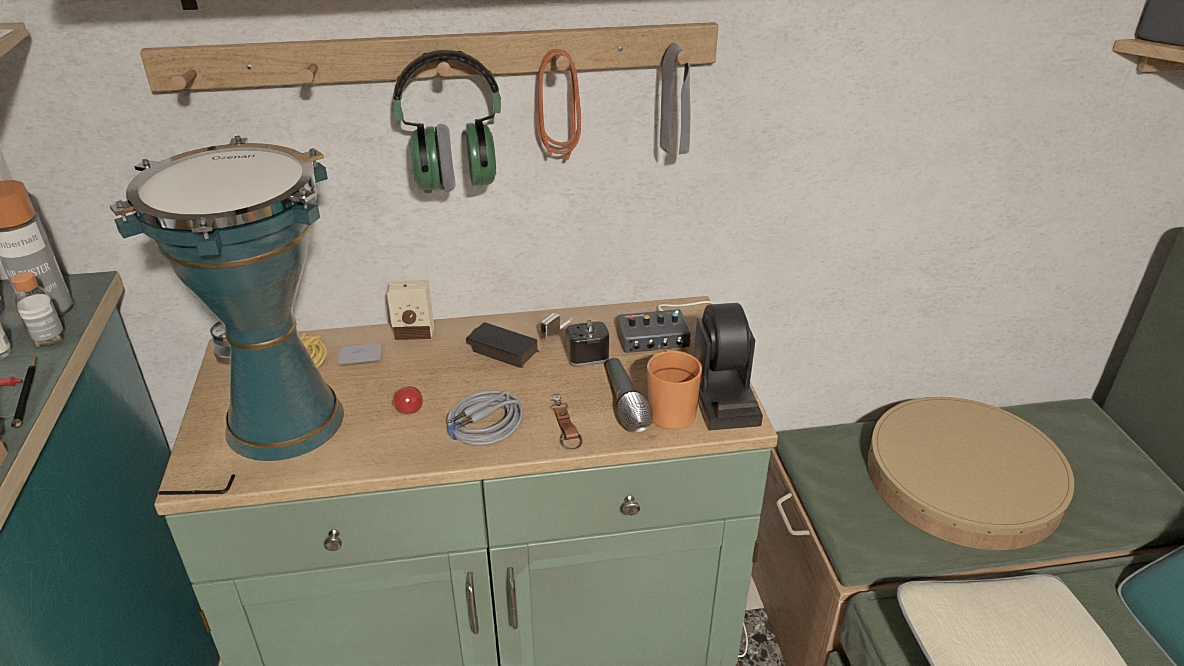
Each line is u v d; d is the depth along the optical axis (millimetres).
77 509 1239
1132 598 1462
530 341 1483
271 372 1238
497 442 1315
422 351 1503
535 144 1443
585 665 1597
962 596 1353
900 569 1527
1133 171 1664
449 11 1302
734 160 1517
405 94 1362
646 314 1534
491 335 1497
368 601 1407
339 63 1300
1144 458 1754
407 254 1520
